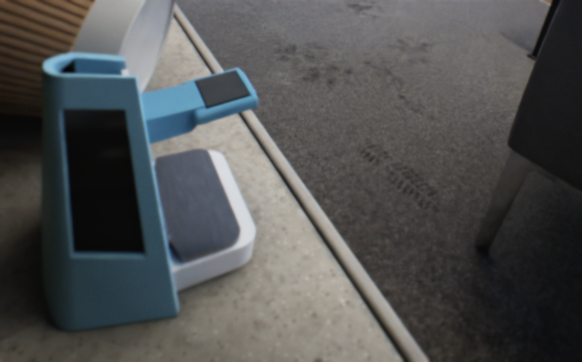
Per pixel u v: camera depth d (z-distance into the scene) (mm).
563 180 893
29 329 134
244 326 148
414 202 1150
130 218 136
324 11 2143
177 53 287
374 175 1208
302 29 1917
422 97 1624
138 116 130
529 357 853
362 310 161
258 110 1355
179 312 148
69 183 129
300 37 1846
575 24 827
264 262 170
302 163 1191
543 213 1215
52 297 135
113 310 139
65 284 133
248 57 1618
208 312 150
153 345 138
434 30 2222
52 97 122
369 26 2097
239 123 239
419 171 1261
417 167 1275
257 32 1806
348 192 1133
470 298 938
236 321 149
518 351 859
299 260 174
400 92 1623
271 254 174
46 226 134
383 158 1278
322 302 161
